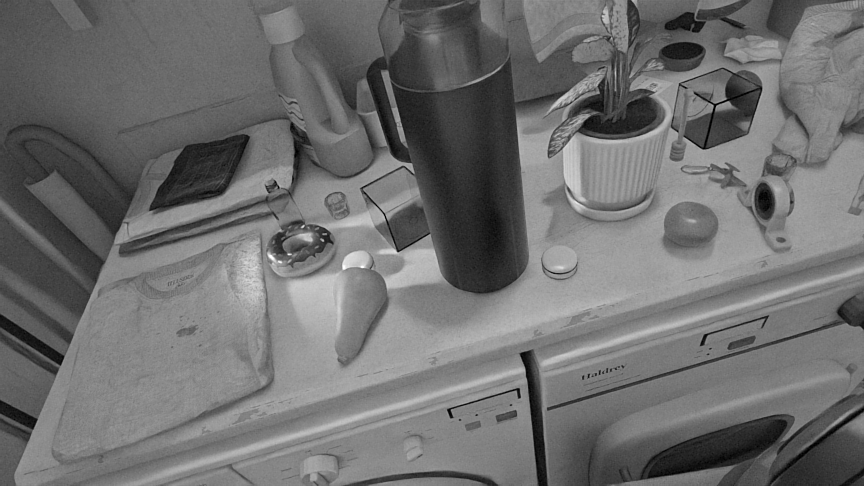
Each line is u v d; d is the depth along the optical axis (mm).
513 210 516
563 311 563
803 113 673
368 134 877
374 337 591
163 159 953
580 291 579
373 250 702
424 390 589
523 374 589
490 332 563
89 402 576
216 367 581
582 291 578
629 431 734
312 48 752
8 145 852
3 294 852
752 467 412
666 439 748
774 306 602
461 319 584
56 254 786
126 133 956
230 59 919
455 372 598
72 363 663
